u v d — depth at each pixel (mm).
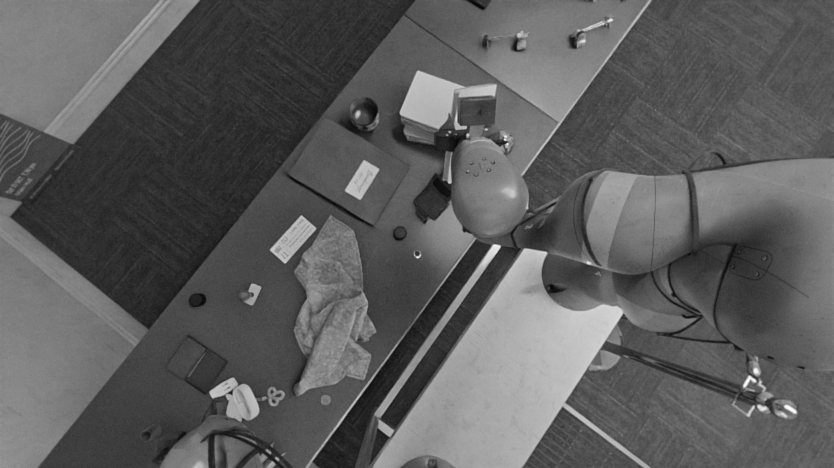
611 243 435
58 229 1951
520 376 1099
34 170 1876
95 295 1853
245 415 968
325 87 2038
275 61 2053
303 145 1072
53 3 1570
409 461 1065
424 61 1100
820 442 1843
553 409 1089
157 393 997
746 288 371
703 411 1858
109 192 1972
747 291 369
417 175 1063
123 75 1995
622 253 434
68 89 1829
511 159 1068
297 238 1041
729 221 382
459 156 623
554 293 1091
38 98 1744
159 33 2017
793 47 2068
